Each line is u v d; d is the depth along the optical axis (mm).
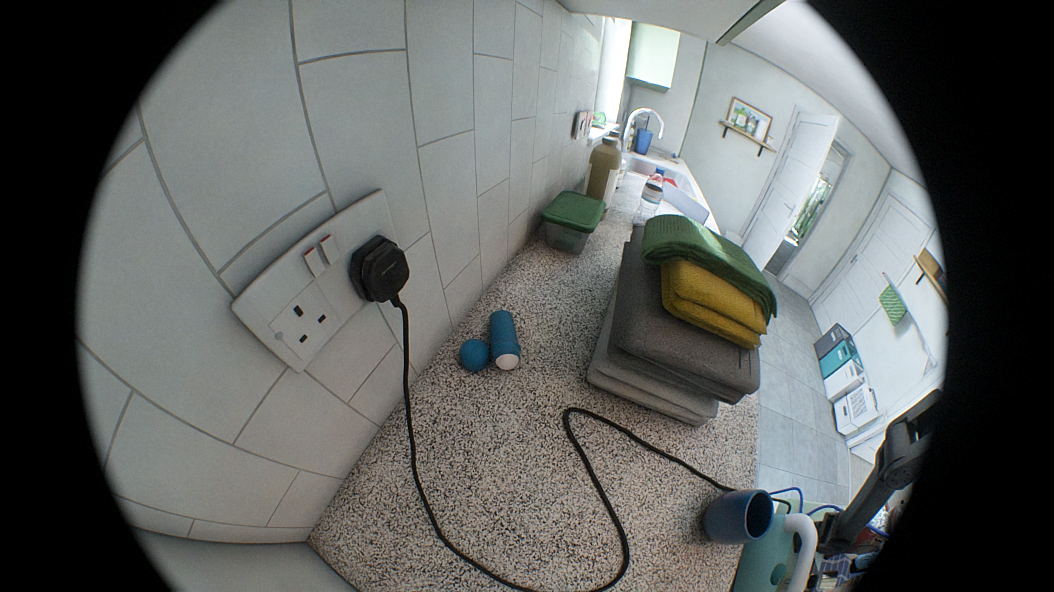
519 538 238
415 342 336
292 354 146
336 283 169
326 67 80
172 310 57
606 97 1160
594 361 343
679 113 1397
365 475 273
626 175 1034
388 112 148
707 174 1989
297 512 178
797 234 3151
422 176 223
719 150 1719
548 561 217
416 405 347
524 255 569
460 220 321
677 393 296
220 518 77
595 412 349
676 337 259
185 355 69
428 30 117
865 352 837
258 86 52
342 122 120
